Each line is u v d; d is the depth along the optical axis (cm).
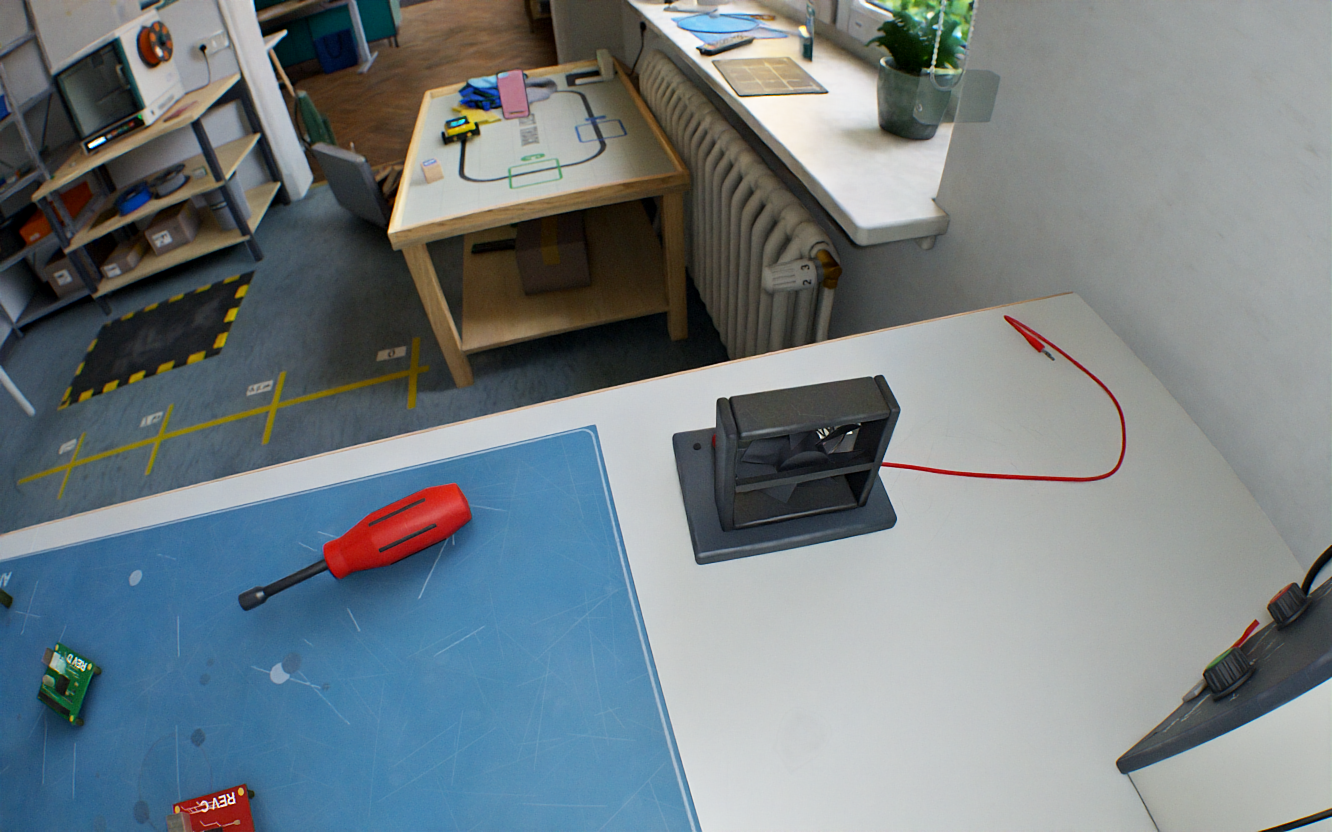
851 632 30.4
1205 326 39.6
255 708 26.5
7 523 130.3
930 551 33.4
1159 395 41.0
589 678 28.9
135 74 156.8
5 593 27.7
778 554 33.7
